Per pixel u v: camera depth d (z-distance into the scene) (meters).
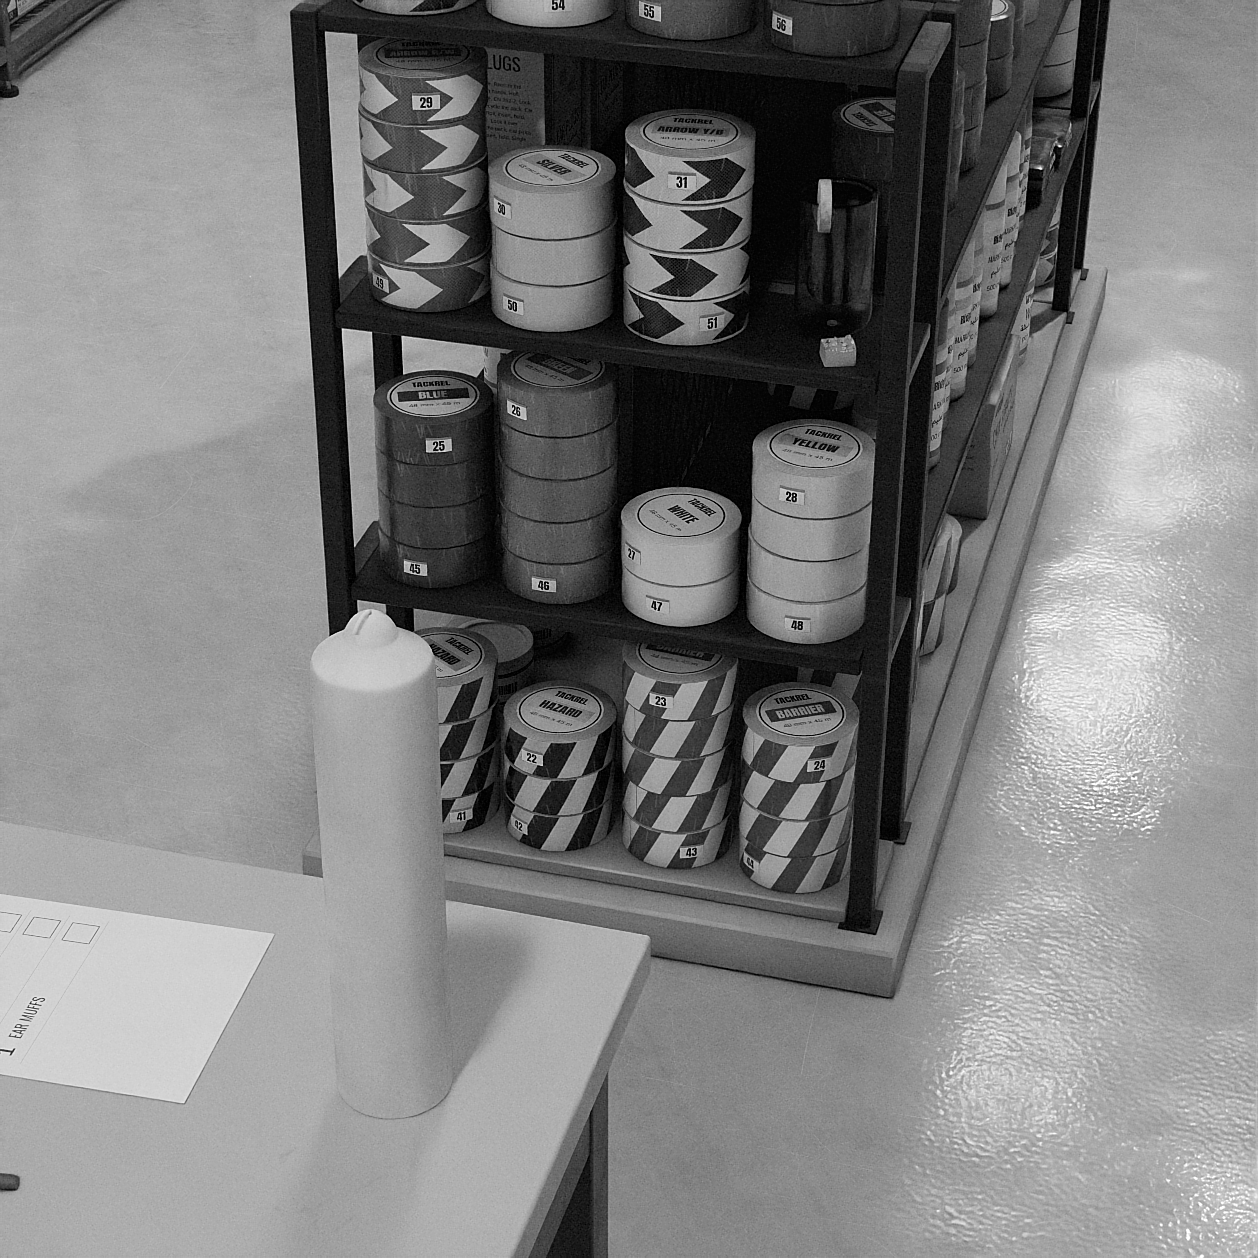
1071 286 4.075
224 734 3.246
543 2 2.414
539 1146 1.406
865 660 2.659
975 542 3.483
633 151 2.486
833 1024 2.793
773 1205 2.568
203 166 4.766
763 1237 2.532
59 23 5.401
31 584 3.543
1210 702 3.311
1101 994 2.836
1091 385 4.044
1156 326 4.219
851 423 2.801
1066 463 3.835
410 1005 1.386
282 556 3.607
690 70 3.191
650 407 2.770
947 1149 2.635
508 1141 1.409
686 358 2.542
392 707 1.288
